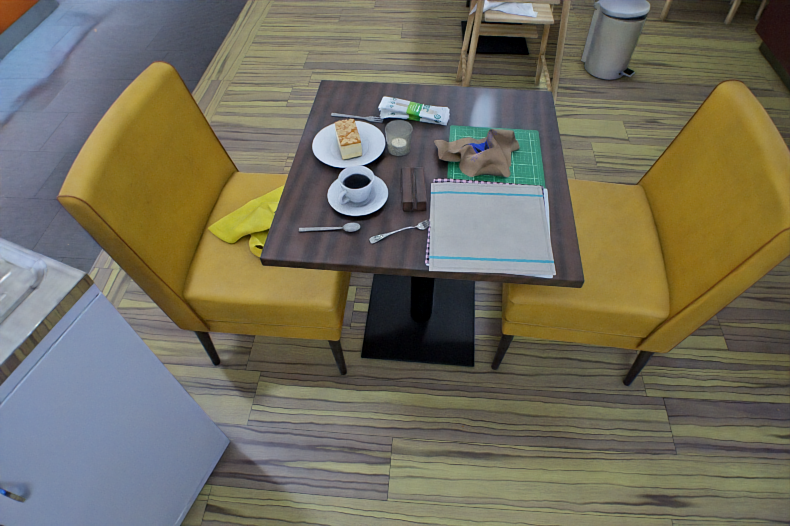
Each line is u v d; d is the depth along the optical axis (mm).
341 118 1376
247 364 1731
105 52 3063
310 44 3073
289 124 2569
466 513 1432
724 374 1690
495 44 3034
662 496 1450
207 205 1535
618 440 1557
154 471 1212
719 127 1296
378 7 3375
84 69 2943
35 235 2112
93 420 962
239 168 2362
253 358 1745
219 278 1386
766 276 1948
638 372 1593
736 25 3240
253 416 1616
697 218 1319
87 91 2793
